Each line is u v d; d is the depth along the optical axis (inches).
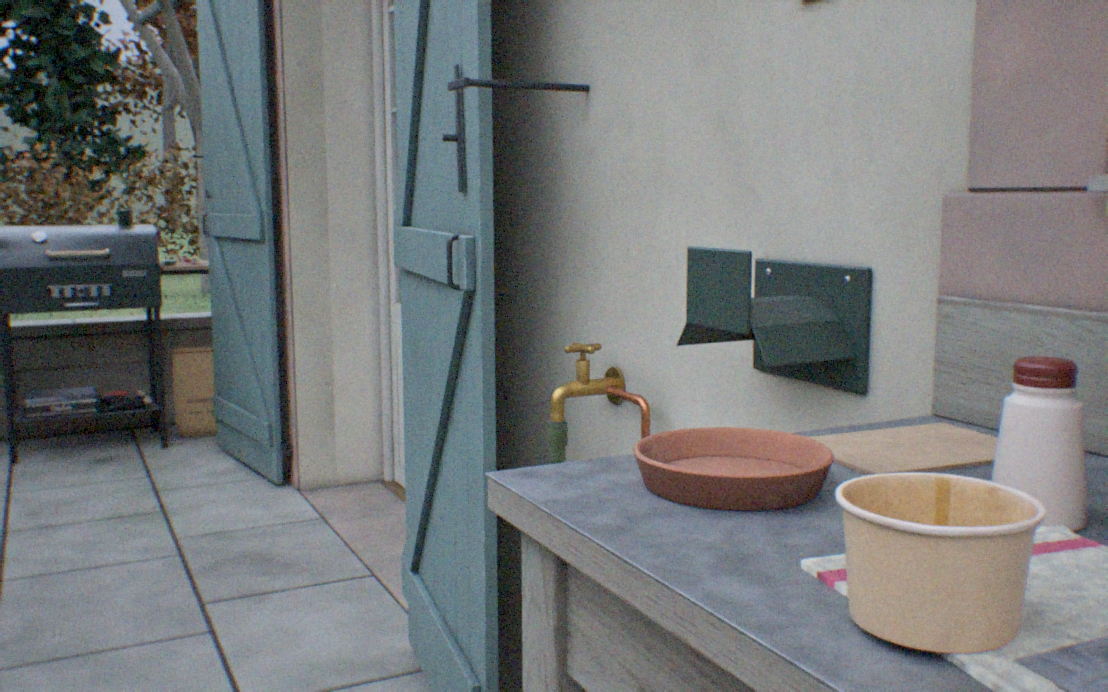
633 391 63.01
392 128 146.92
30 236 166.93
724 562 24.34
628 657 27.33
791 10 47.85
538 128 72.64
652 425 61.25
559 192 70.32
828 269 46.20
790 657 19.30
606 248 64.94
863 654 19.41
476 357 67.38
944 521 21.85
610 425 65.88
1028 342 36.33
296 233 147.35
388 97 146.85
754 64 50.54
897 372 43.24
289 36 143.79
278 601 109.95
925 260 41.49
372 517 138.73
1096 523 27.10
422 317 84.32
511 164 77.14
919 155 41.44
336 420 153.11
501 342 80.93
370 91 149.67
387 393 153.76
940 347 39.95
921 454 33.78
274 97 148.59
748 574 23.56
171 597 111.23
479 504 68.41
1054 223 35.56
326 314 150.60
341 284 151.07
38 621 105.02
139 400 178.33
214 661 95.71
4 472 162.18
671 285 58.46
